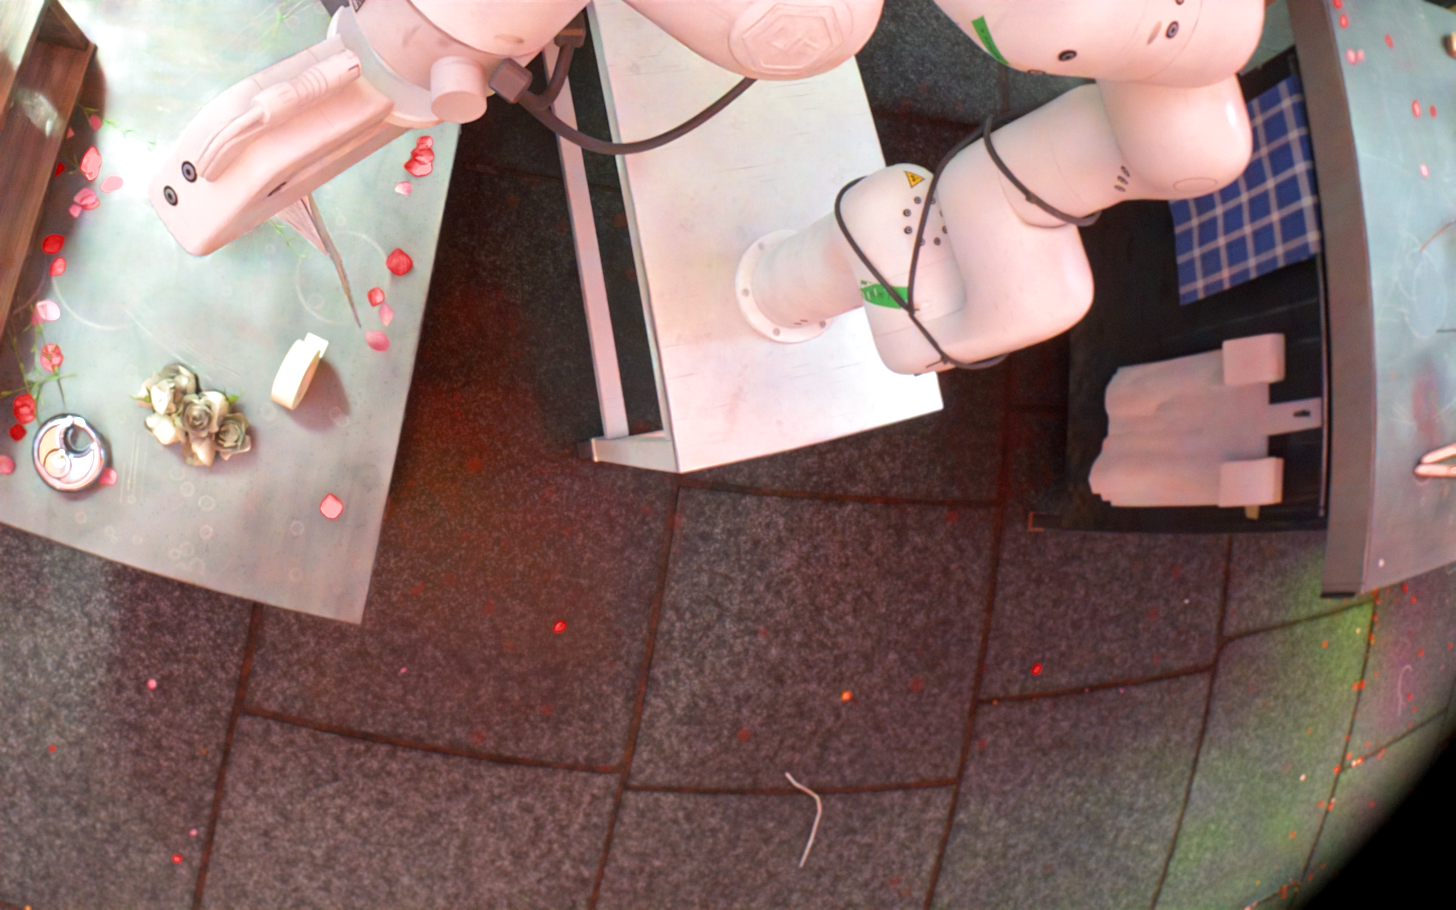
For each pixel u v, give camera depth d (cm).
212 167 29.2
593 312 129.3
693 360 90.7
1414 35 79.4
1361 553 53.5
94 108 83.3
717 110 41.0
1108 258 130.9
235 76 85.2
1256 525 79.0
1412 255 66.6
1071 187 52.3
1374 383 61.0
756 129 102.3
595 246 133.7
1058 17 31.8
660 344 91.5
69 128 82.0
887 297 65.8
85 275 76.3
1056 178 53.0
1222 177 40.2
